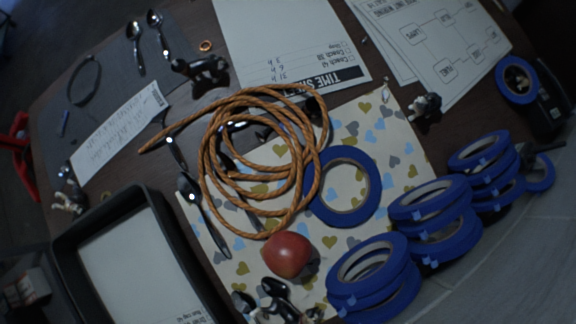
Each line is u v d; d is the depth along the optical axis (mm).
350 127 368
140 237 331
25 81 1088
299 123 350
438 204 241
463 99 387
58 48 1126
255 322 323
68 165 339
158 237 333
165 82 362
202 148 340
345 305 241
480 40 407
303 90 369
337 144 364
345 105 371
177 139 355
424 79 384
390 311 222
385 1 397
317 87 371
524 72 379
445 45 397
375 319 226
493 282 226
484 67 398
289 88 369
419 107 315
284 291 333
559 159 315
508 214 329
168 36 372
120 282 321
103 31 1148
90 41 1138
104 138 347
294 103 369
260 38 378
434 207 243
